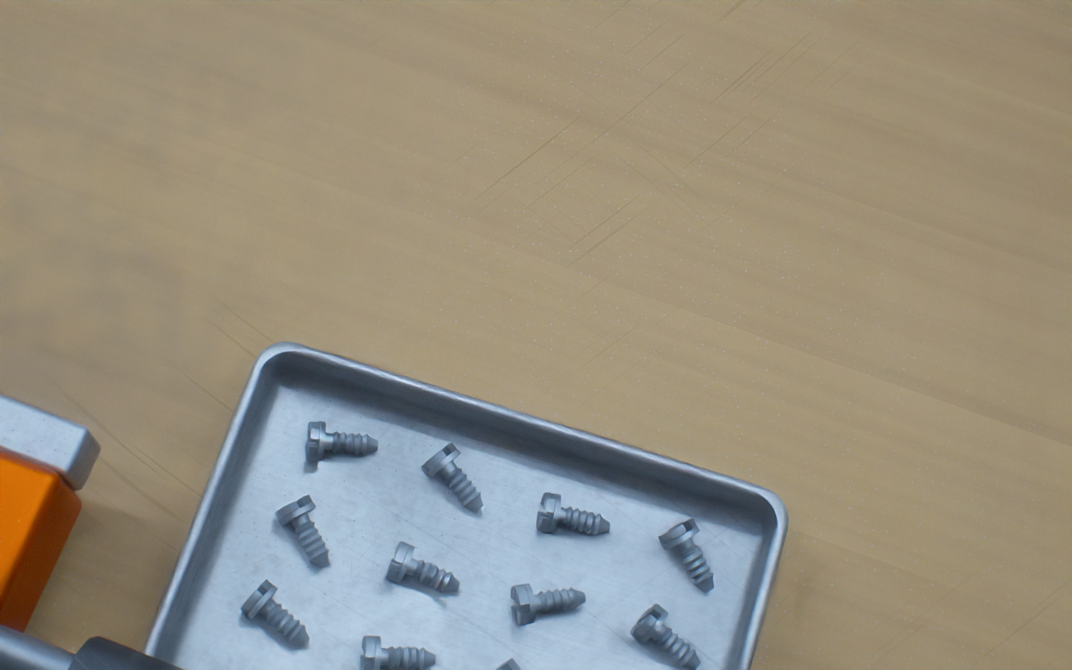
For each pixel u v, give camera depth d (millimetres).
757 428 432
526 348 438
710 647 411
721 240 449
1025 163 458
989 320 443
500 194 452
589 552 418
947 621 417
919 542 423
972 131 461
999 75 466
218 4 469
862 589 419
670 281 445
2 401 393
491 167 455
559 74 464
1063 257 449
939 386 437
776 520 407
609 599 414
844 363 438
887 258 448
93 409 431
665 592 415
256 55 464
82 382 433
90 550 419
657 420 433
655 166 456
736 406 434
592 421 432
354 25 468
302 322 439
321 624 411
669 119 460
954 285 446
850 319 442
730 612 414
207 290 442
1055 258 449
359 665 408
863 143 459
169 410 431
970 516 426
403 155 455
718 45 468
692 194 453
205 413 431
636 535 420
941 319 443
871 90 464
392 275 444
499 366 436
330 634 410
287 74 463
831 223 451
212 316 440
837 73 466
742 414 433
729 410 434
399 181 453
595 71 464
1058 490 428
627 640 411
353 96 461
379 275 444
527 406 433
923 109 462
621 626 412
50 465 388
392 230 448
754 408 434
